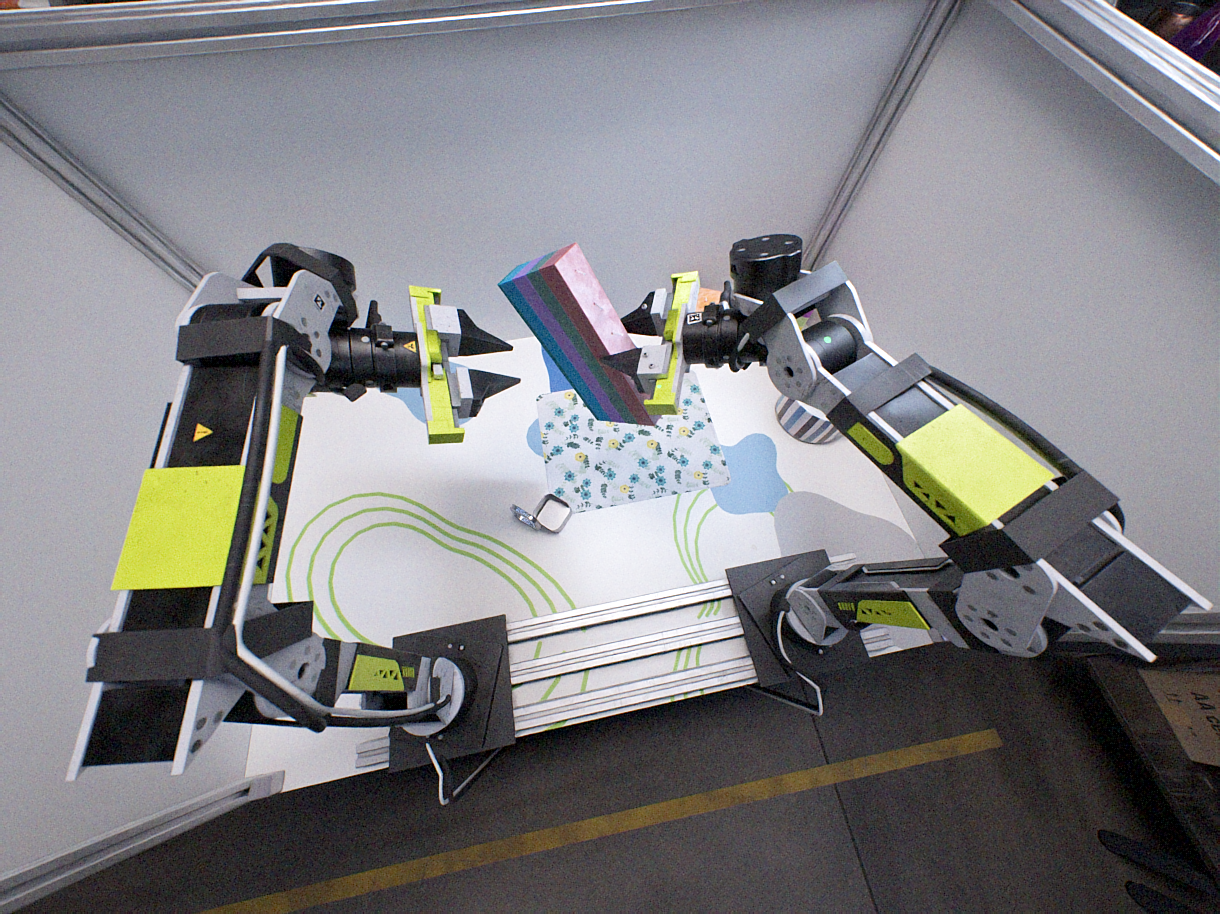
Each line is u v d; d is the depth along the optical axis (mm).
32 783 406
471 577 737
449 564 746
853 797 1304
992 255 545
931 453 292
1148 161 397
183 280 656
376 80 505
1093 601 243
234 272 689
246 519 236
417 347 389
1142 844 1183
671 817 1285
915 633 695
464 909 1203
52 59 425
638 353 442
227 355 271
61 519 462
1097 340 455
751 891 1215
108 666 226
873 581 445
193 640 223
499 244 733
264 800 1310
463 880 1229
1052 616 262
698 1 476
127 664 225
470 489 806
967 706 1405
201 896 1220
